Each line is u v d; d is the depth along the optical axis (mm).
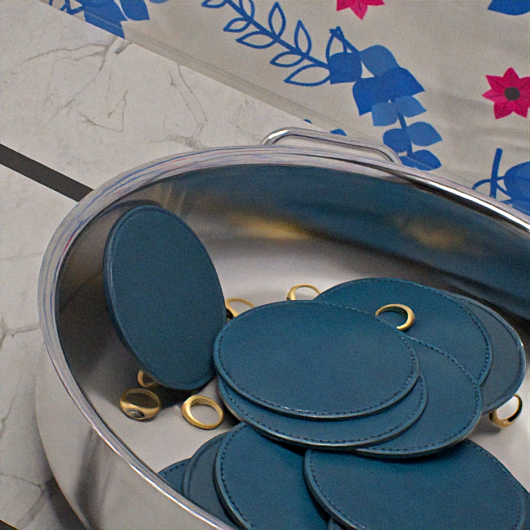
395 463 575
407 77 824
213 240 680
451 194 671
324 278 706
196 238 648
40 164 753
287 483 557
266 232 691
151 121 824
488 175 832
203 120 842
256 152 654
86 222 572
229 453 562
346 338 637
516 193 829
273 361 617
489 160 826
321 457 569
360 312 658
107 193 591
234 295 683
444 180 675
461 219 675
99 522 496
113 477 479
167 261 618
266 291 693
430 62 811
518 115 802
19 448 565
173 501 444
